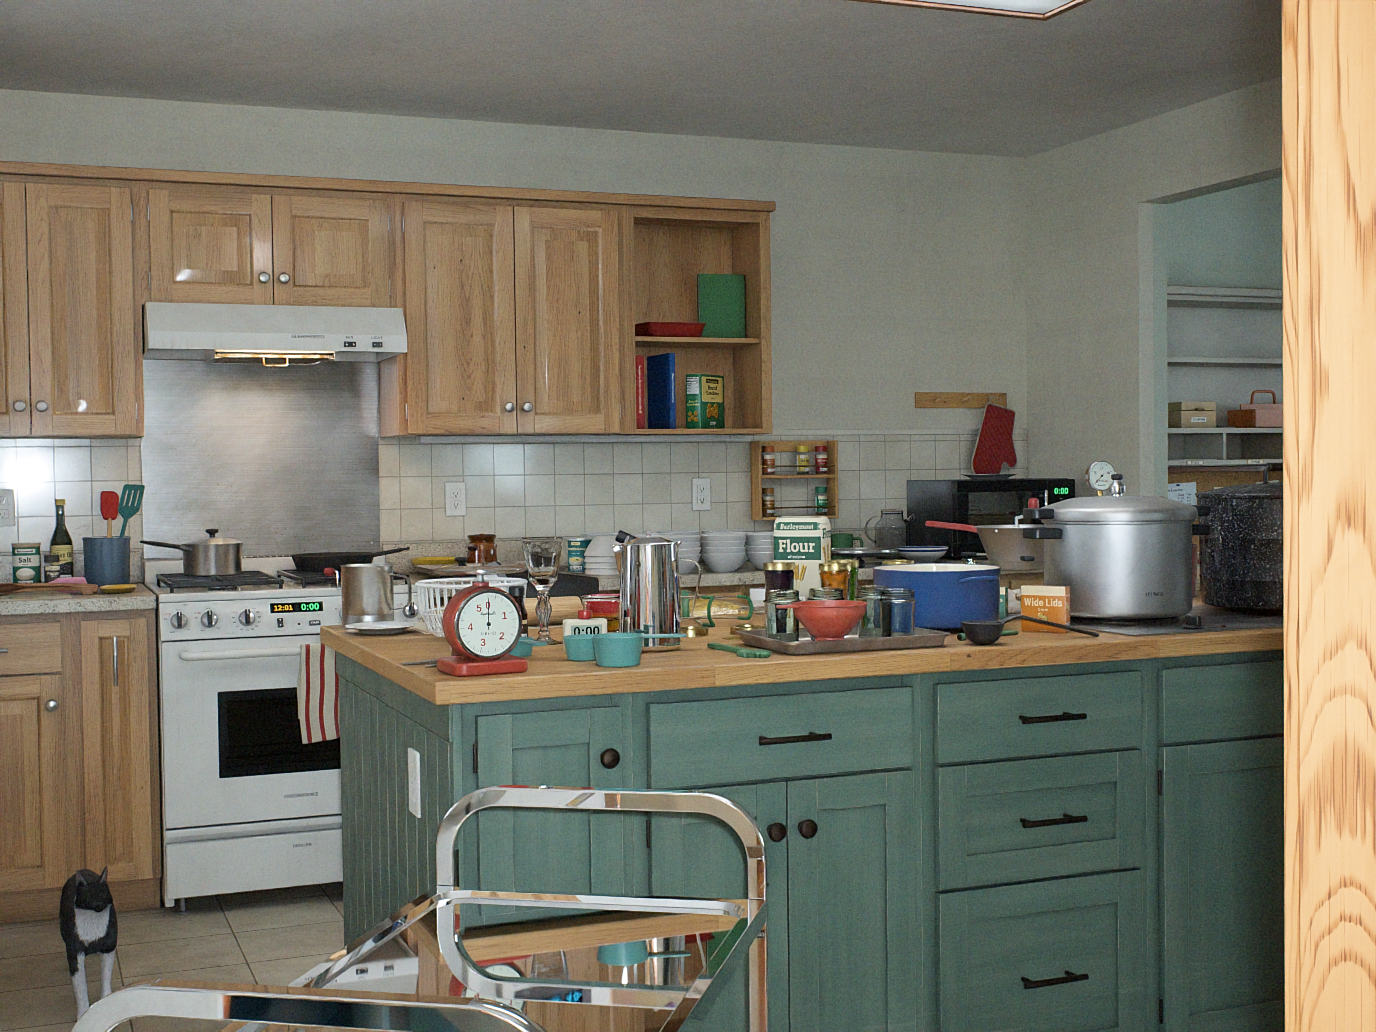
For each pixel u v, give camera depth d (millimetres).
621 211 5508
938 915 3039
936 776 3034
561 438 5505
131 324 4924
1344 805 646
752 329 5828
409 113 5498
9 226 4794
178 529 5288
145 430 5244
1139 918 3198
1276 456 6662
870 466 6208
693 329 5676
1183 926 3237
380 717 3221
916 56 4827
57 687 4607
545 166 5724
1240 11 4392
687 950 1938
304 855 4793
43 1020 3822
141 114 5230
